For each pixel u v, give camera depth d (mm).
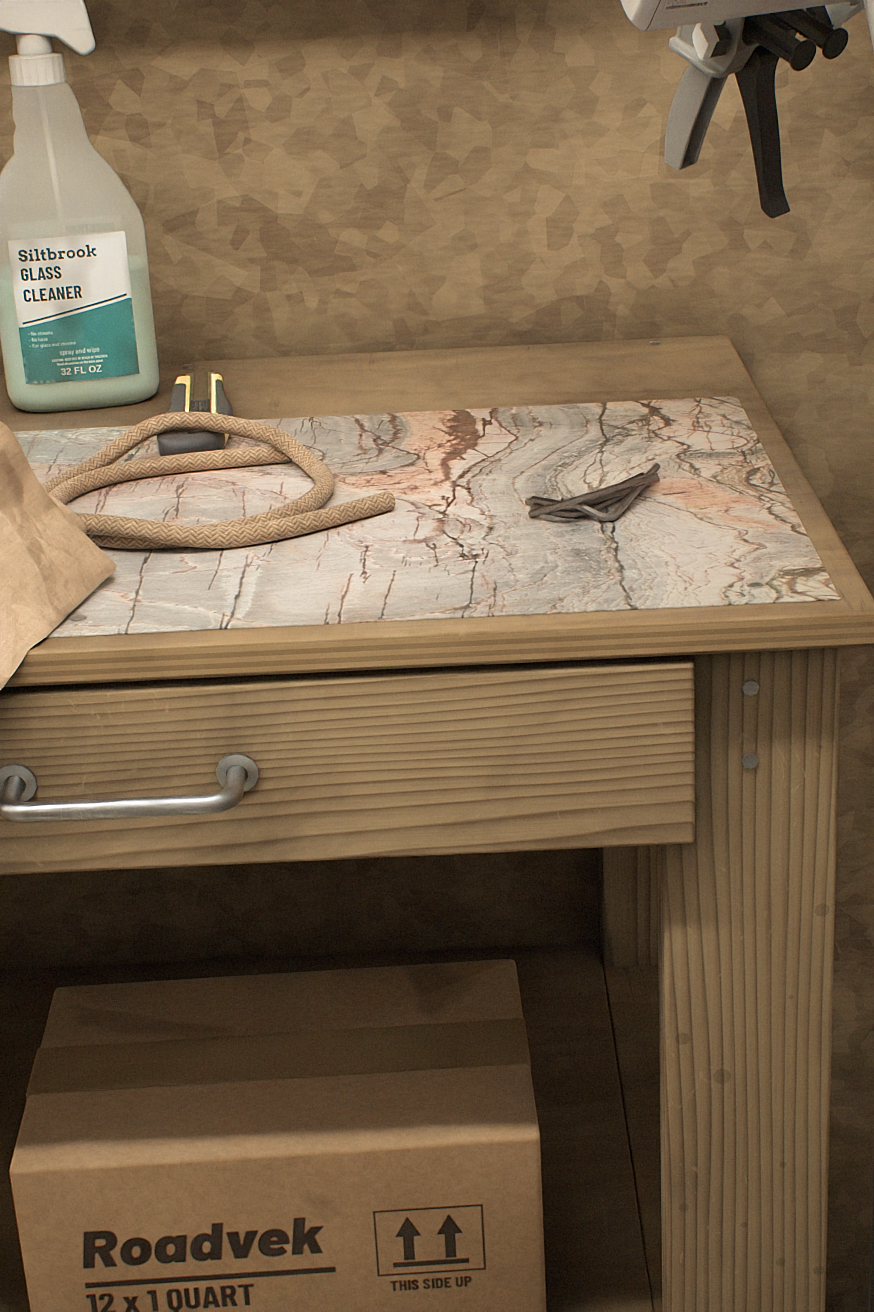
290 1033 1297
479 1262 1216
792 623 1008
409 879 1703
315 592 1067
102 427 1376
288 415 1383
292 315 1528
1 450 1062
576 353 1497
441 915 1716
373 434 1329
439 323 1530
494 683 1021
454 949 1719
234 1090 1243
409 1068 1254
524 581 1066
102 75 1464
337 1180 1191
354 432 1335
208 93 1468
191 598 1068
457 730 1030
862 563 1601
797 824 1071
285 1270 1212
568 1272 1336
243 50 1457
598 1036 1587
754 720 1049
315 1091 1237
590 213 1500
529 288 1521
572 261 1513
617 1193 1408
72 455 1319
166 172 1489
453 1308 1227
